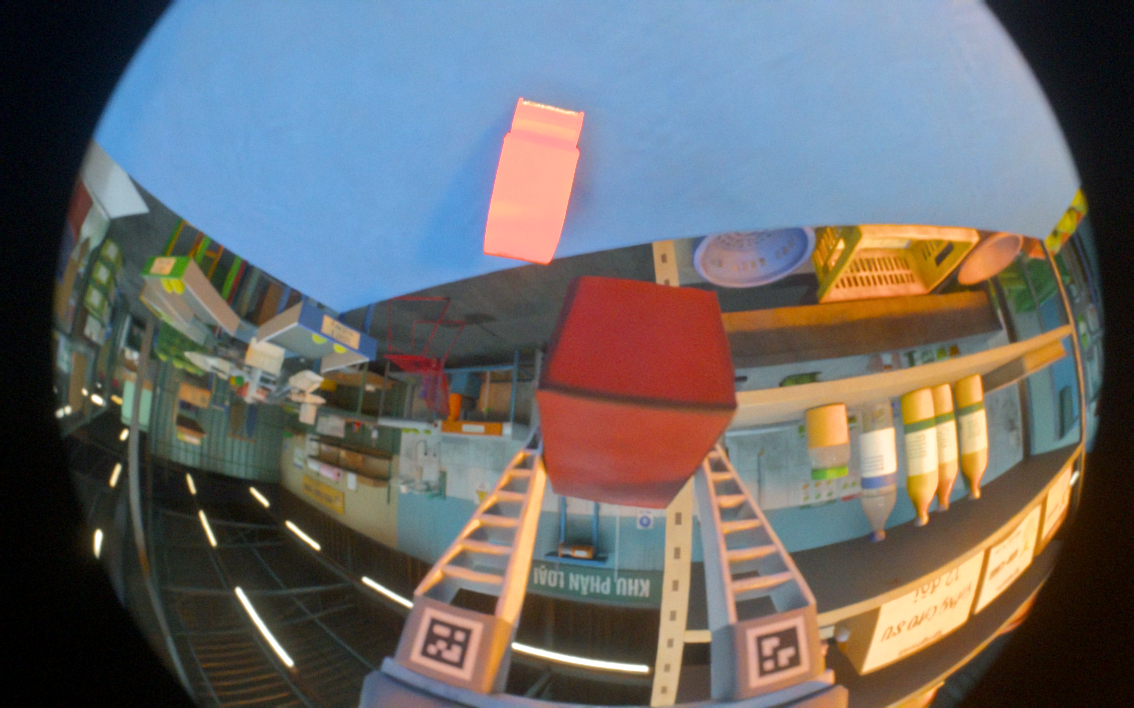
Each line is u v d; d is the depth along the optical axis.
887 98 0.158
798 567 0.447
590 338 0.089
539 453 0.110
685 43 0.183
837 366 0.767
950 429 0.349
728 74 0.203
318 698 0.530
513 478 0.104
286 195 0.309
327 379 4.326
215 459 3.368
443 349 3.234
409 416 3.991
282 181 0.283
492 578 0.069
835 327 0.727
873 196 0.289
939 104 0.120
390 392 4.389
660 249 0.531
